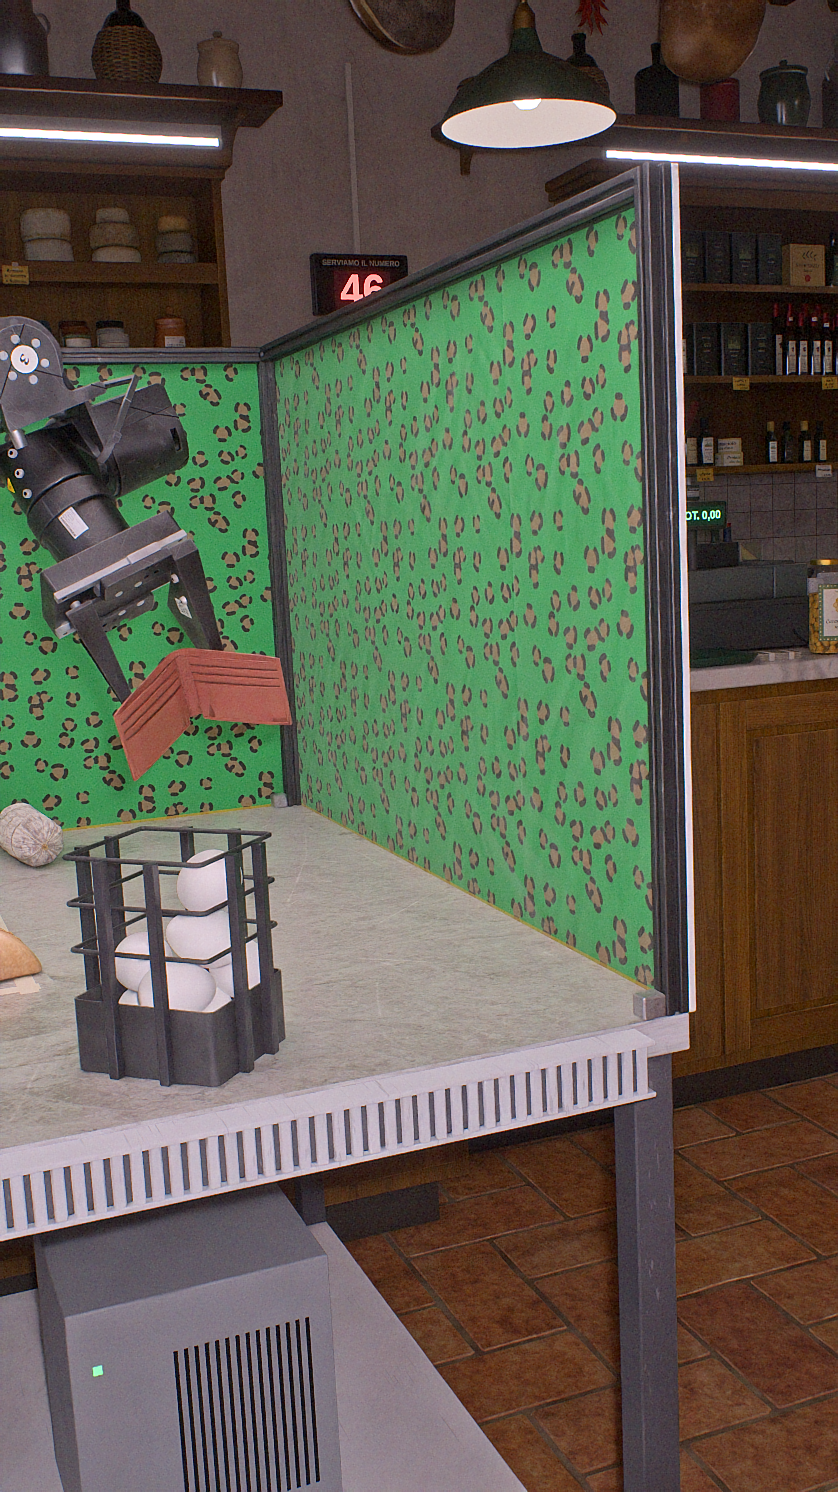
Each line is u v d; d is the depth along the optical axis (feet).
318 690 6.195
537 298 3.986
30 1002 3.953
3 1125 3.122
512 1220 8.292
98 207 14.747
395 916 4.649
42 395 3.160
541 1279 7.628
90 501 3.215
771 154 17.493
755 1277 7.551
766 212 17.678
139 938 3.420
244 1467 4.538
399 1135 3.252
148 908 3.236
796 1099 9.788
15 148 13.503
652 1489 3.805
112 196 14.785
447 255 16.252
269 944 3.431
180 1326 4.397
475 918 4.580
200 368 6.249
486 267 4.214
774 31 17.453
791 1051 9.754
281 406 6.277
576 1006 3.710
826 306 18.167
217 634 3.301
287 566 6.434
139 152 13.926
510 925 4.481
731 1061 9.577
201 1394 4.450
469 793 4.782
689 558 9.969
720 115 16.624
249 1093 3.238
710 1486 5.928
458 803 4.878
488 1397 6.616
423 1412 5.301
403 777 5.342
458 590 4.696
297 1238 4.673
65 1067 3.451
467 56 16.051
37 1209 2.944
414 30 10.096
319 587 6.039
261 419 6.358
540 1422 6.413
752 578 10.080
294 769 6.573
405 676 5.218
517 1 16.189
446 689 4.874
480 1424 6.429
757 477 18.095
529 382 4.082
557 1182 8.741
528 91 8.518
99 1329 4.299
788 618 10.116
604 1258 7.818
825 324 17.485
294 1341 4.551
